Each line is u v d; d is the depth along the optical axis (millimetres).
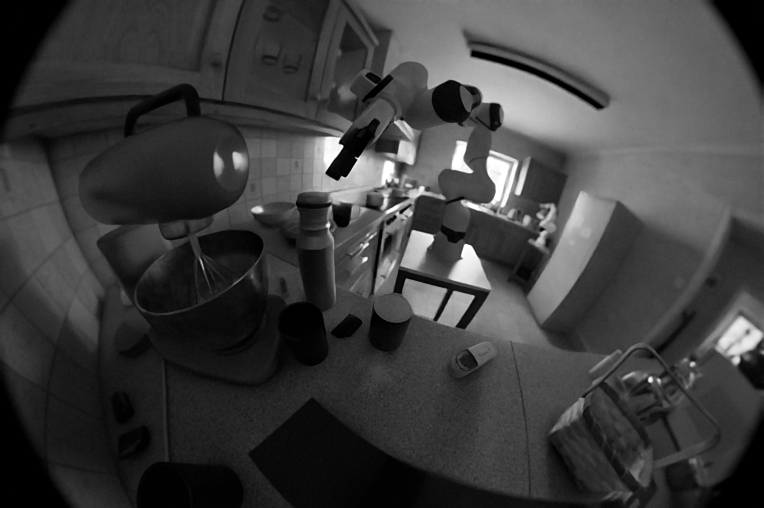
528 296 1847
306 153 926
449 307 1670
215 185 91
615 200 622
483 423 163
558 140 1520
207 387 120
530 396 190
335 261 712
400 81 223
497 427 152
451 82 212
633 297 534
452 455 123
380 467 68
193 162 63
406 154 2180
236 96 231
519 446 112
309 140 897
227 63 148
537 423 138
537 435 118
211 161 78
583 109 643
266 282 194
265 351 194
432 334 338
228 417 103
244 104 270
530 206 2569
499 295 1965
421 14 462
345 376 229
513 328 1439
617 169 757
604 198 752
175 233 88
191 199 76
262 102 316
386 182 2464
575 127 979
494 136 2290
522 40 395
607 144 773
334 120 676
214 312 106
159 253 120
